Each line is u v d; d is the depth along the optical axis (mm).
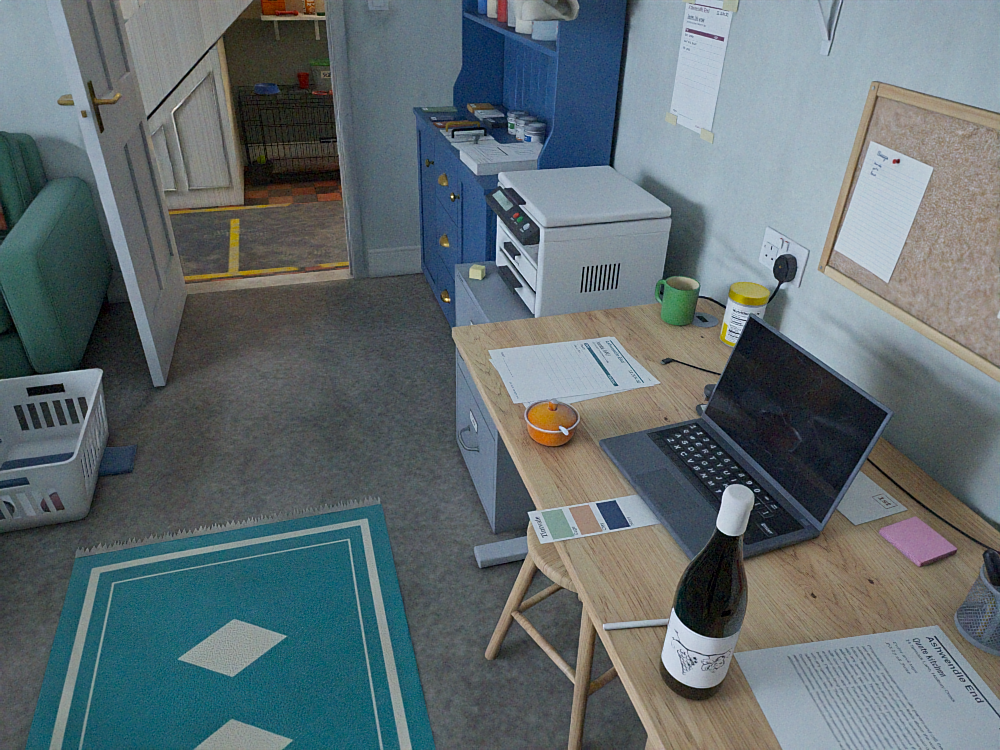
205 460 2355
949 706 865
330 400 2665
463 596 1906
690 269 1936
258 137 5047
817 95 1401
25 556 1986
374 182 3354
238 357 2908
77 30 2130
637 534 1099
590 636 1429
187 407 2605
